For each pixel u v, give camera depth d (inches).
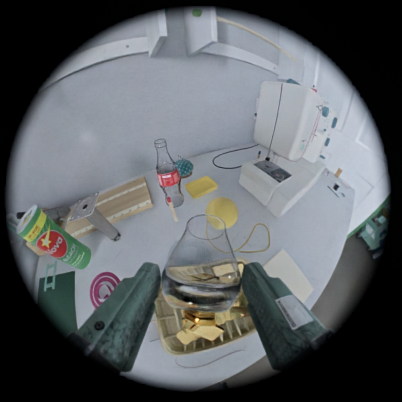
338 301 15.52
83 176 12.79
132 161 15.76
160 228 10.84
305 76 14.05
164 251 9.26
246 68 12.42
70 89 5.60
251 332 4.18
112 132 11.83
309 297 5.16
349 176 16.07
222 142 21.16
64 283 5.92
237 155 20.08
